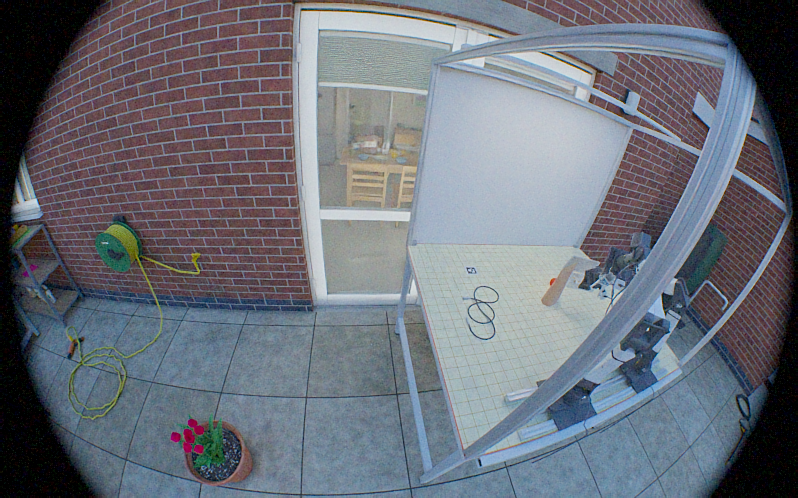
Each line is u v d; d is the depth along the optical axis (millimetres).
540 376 865
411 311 2200
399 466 1198
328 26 982
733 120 97
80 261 1340
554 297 1162
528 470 1181
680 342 2043
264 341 1749
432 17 1014
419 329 2049
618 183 1704
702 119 1597
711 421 1172
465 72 992
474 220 1490
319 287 1982
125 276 1537
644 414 1408
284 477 1047
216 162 1231
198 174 1244
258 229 1533
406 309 2213
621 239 2114
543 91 1050
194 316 1788
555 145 1258
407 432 1371
